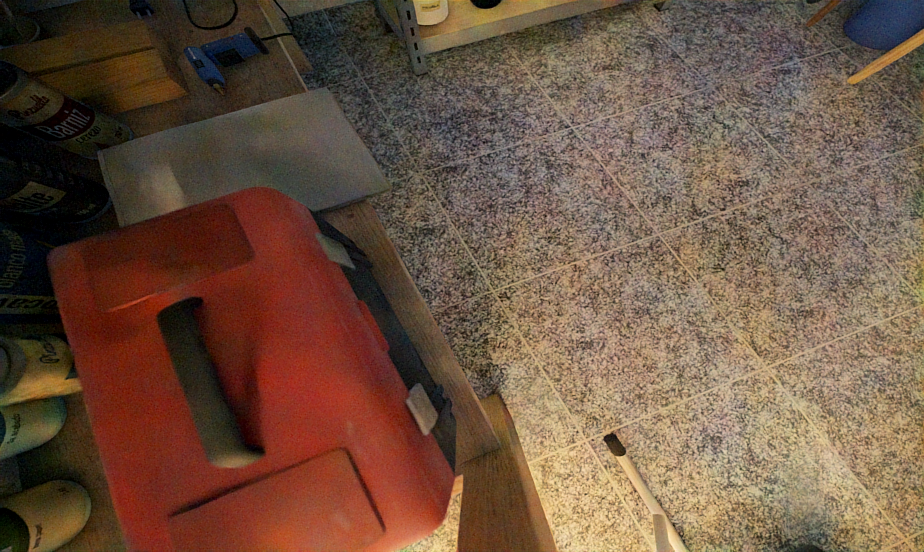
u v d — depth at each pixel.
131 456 0.191
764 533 0.533
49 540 0.298
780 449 0.569
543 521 0.260
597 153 0.741
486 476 0.303
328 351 0.209
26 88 0.352
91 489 0.339
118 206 0.395
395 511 0.184
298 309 0.216
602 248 0.675
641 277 0.657
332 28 0.814
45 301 0.329
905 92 0.794
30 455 0.348
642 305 0.641
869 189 0.717
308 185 0.403
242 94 0.486
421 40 0.710
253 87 0.490
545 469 0.559
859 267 0.665
